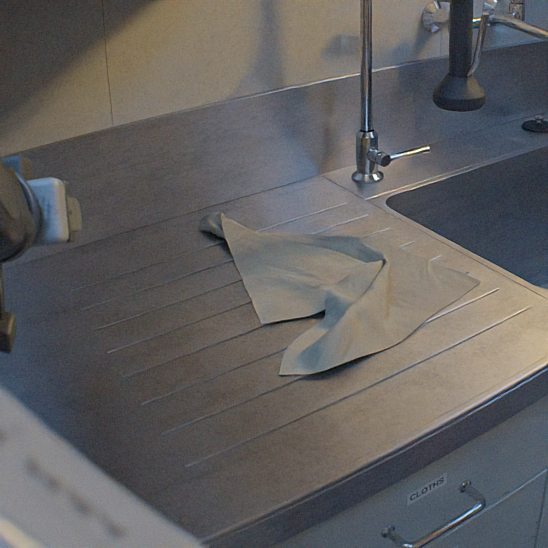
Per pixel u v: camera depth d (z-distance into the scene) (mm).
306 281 898
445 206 1258
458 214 1285
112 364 734
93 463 589
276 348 782
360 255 965
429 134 1377
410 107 1325
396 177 1236
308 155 1210
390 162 1187
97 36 915
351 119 1246
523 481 874
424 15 1289
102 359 740
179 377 725
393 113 1303
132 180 1007
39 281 879
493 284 927
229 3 1040
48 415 641
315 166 1226
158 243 997
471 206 1302
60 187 502
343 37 1198
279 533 572
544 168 1409
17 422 130
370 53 1145
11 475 107
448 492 767
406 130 1336
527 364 773
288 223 1070
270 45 1111
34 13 839
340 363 748
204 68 1047
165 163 1037
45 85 883
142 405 677
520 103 1520
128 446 618
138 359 747
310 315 846
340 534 667
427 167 1279
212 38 1040
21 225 402
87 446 609
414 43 1302
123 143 980
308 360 751
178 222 1060
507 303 886
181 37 1005
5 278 877
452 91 981
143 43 967
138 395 691
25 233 434
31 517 99
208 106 1058
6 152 869
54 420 635
